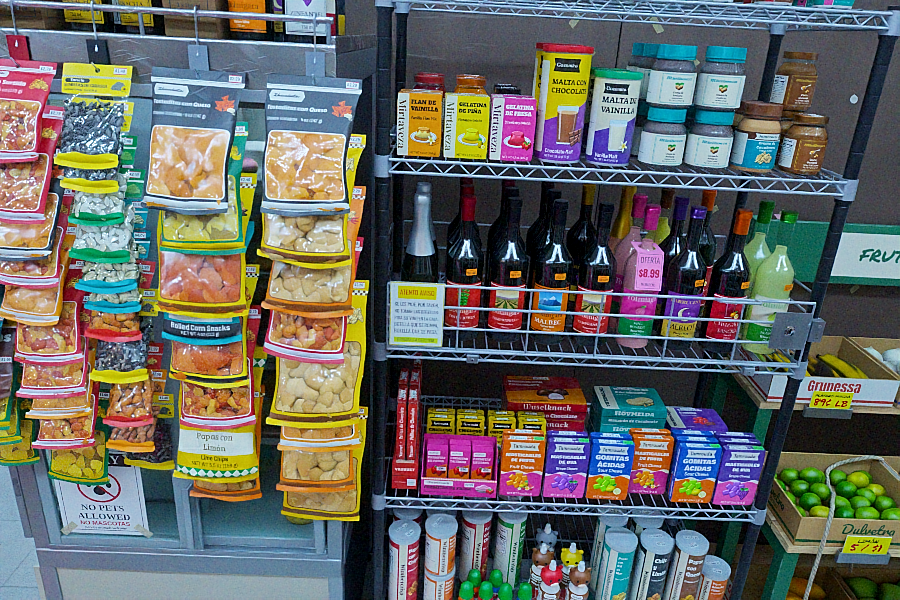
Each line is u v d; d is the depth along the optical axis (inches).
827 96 71.46
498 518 66.25
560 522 92.44
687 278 52.39
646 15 44.44
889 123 72.55
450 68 70.22
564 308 53.69
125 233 45.91
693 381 84.28
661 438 59.10
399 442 58.46
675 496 59.97
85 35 43.91
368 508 87.11
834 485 72.69
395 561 62.67
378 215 49.65
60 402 50.13
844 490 70.48
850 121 72.45
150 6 44.72
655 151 48.40
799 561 88.91
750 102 49.20
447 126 47.74
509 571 67.41
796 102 50.42
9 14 44.41
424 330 52.38
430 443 60.60
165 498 64.32
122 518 58.88
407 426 57.88
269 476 69.73
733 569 83.56
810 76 49.76
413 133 47.86
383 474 58.48
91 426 51.50
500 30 68.87
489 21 68.54
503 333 54.14
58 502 63.59
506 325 53.85
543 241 55.66
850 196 49.06
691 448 58.05
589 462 59.01
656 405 65.41
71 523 59.03
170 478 68.52
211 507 64.85
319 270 46.13
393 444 76.92
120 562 60.29
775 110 47.55
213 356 48.56
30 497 57.77
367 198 69.24
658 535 63.98
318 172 43.44
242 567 60.57
